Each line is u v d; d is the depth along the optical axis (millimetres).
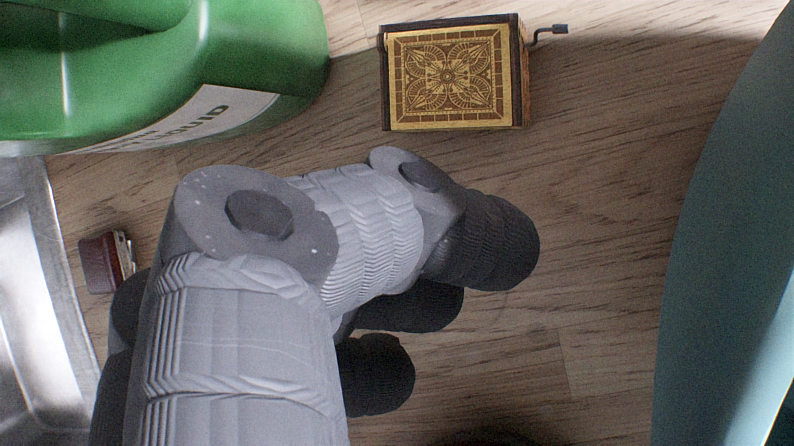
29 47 178
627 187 260
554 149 269
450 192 71
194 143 313
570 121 265
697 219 101
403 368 95
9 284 700
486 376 297
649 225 258
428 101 249
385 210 60
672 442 62
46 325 678
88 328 403
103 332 397
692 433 51
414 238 63
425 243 68
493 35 235
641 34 247
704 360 56
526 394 290
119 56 196
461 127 246
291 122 316
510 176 279
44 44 185
